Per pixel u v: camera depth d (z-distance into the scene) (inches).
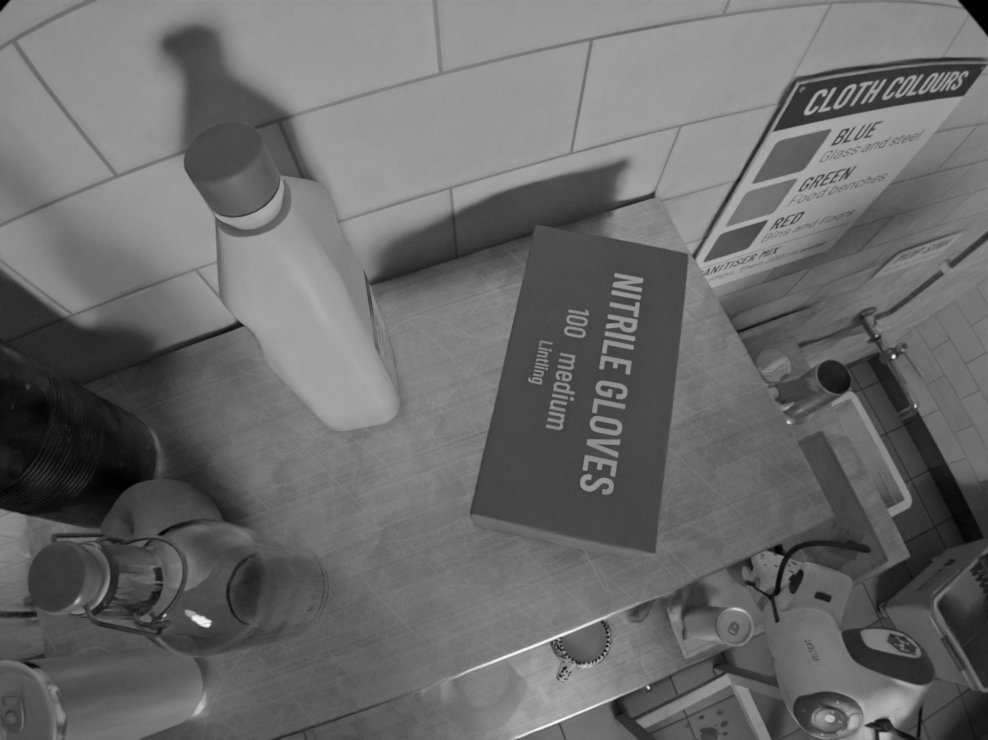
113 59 9.04
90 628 14.94
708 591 37.74
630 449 13.97
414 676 14.61
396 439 16.76
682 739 65.98
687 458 16.51
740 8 12.94
